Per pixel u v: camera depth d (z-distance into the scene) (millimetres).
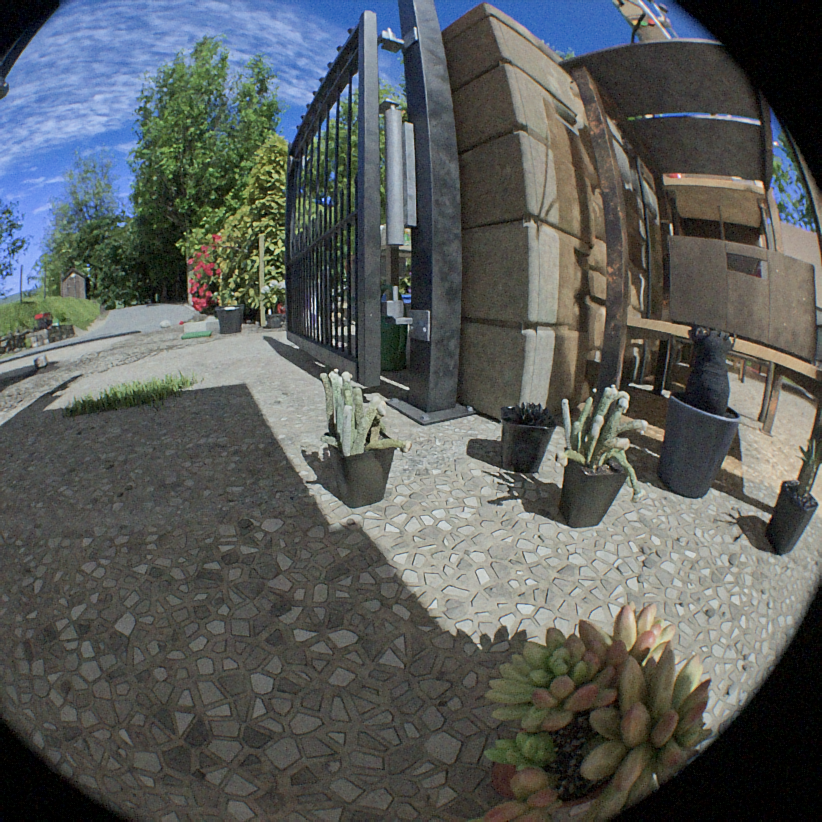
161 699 99
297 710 121
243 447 505
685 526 220
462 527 313
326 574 253
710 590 116
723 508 210
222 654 156
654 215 843
